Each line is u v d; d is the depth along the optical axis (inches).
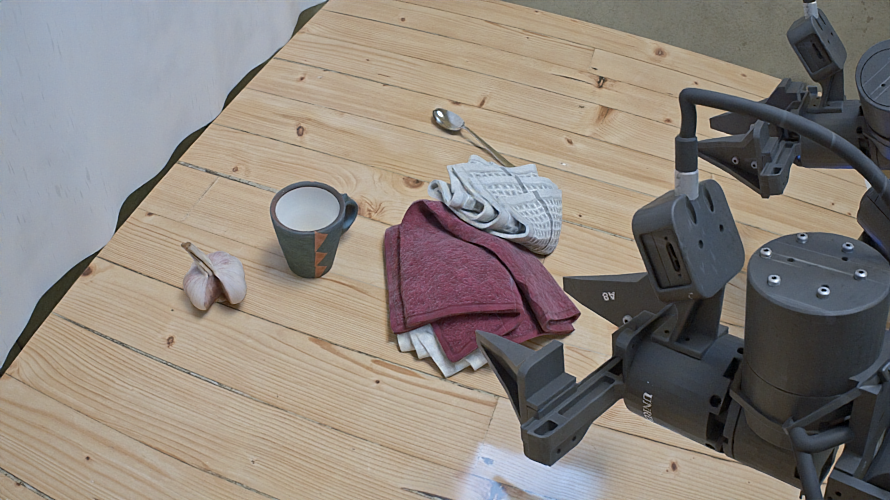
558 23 39.83
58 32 19.28
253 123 30.66
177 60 27.05
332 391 21.43
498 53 36.63
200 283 22.23
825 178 31.73
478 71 35.15
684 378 12.24
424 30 37.74
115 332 22.09
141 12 23.36
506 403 21.64
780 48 65.15
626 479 19.94
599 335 23.84
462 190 25.05
